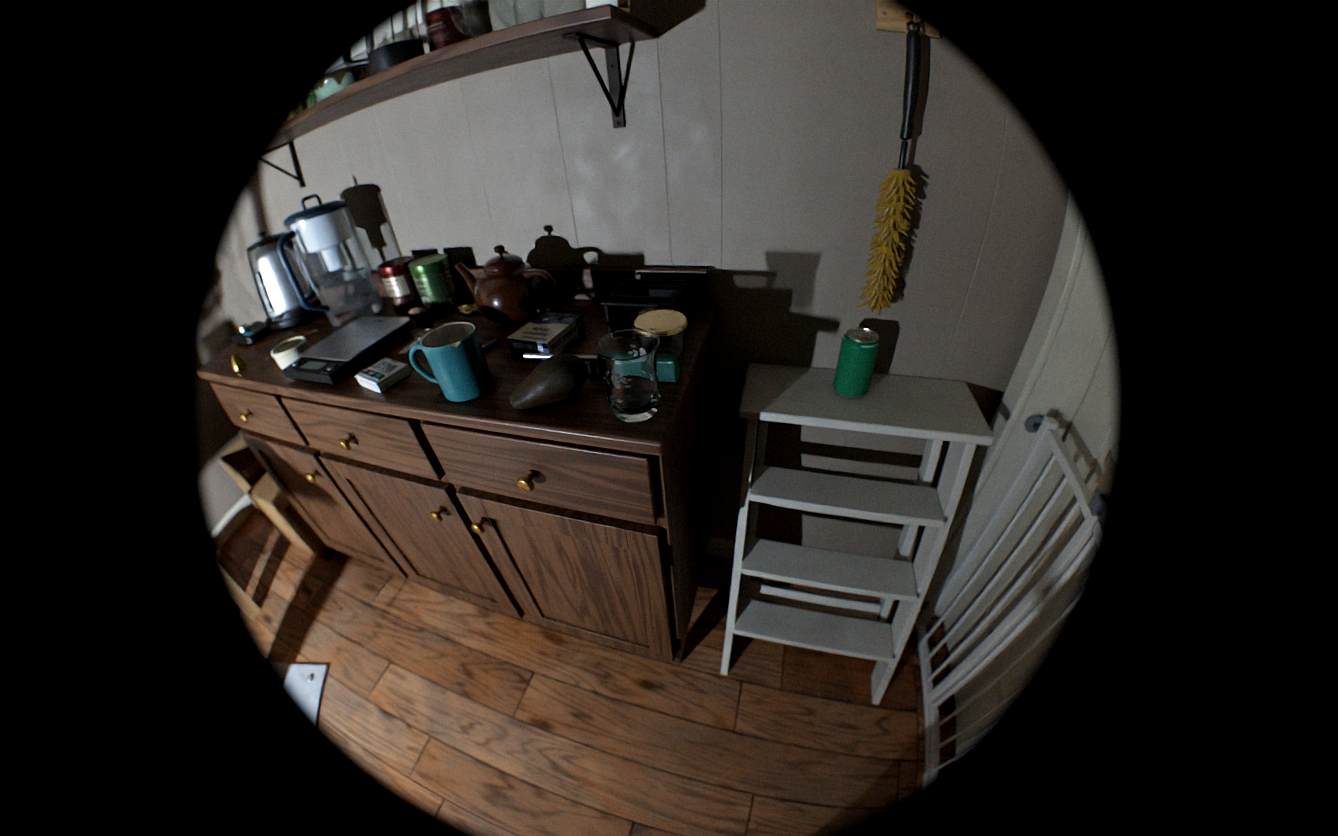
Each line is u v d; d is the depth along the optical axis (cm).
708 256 78.5
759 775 83.9
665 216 76.3
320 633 116.3
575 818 78.7
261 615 119.3
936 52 48.8
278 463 100.2
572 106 68.7
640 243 80.7
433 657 111.2
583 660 109.6
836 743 87.2
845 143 60.9
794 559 89.6
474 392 59.5
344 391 65.9
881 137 58.7
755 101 61.0
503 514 73.4
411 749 90.1
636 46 60.5
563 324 70.9
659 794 82.5
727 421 101.0
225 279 129.6
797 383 81.3
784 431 97.8
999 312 67.9
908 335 75.9
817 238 70.9
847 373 72.9
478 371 58.9
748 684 101.2
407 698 101.3
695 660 107.6
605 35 52.8
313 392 67.0
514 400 54.9
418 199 88.2
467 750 91.0
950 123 54.2
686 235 77.3
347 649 112.4
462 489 74.8
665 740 92.1
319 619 120.4
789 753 87.0
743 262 77.2
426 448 69.6
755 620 97.0
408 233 94.6
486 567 90.7
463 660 110.5
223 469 147.8
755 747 89.0
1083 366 58.7
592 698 101.2
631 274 82.0
